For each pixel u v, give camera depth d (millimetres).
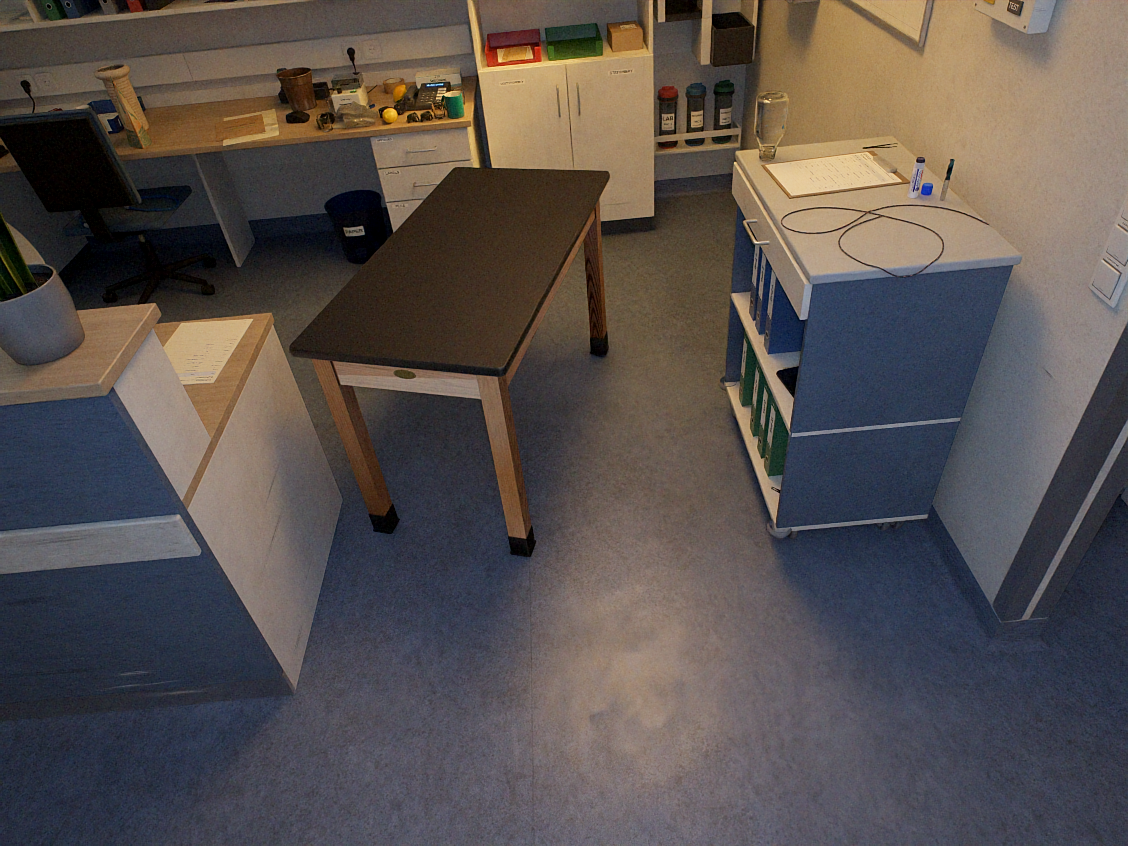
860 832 1666
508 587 2256
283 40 3652
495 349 1876
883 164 1982
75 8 3258
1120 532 2234
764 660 2005
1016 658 1953
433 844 1717
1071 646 1966
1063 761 1747
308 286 3796
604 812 1741
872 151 2082
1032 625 1937
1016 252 1616
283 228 4273
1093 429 1508
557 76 3395
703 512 2424
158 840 1772
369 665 2089
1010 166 1702
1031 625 1937
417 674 2055
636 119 3538
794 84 3124
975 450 1969
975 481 1983
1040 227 1616
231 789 1851
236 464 1824
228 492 1769
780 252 1799
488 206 2534
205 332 2070
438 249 2320
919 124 2102
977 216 1754
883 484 2061
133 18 3286
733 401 2608
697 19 3520
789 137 3255
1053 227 1574
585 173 2684
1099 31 1392
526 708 1954
